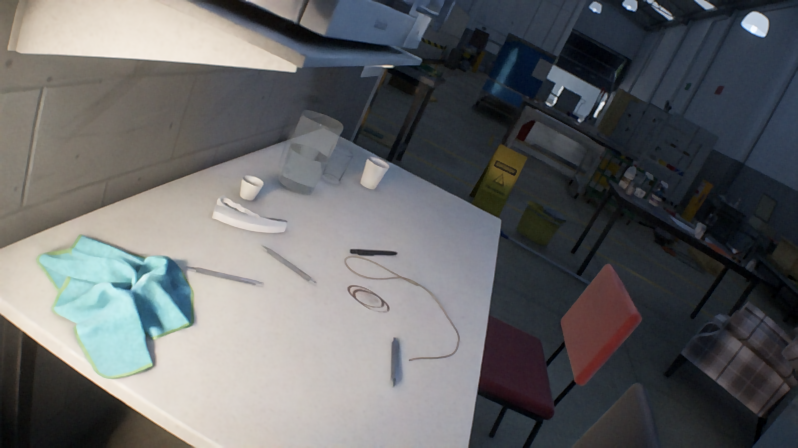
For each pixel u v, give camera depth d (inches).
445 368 38.12
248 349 30.87
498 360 65.31
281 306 36.12
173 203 41.56
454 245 60.56
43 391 39.98
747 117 515.25
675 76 840.50
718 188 503.12
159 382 25.61
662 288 210.41
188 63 38.98
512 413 89.77
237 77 47.71
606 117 779.95
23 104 25.36
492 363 64.08
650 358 138.52
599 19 1240.18
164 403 24.62
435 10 32.16
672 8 924.57
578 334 65.72
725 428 119.67
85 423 50.38
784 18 510.02
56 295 27.14
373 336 37.81
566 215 247.37
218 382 27.51
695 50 771.68
